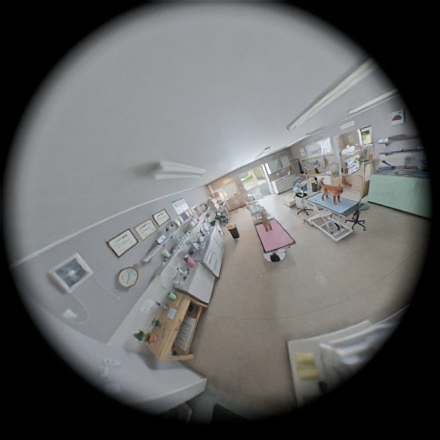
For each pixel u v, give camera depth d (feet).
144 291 2.225
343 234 2.269
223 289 4.363
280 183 12.291
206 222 9.919
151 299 2.241
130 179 1.595
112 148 0.626
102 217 1.793
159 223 4.765
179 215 6.816
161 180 3.041
